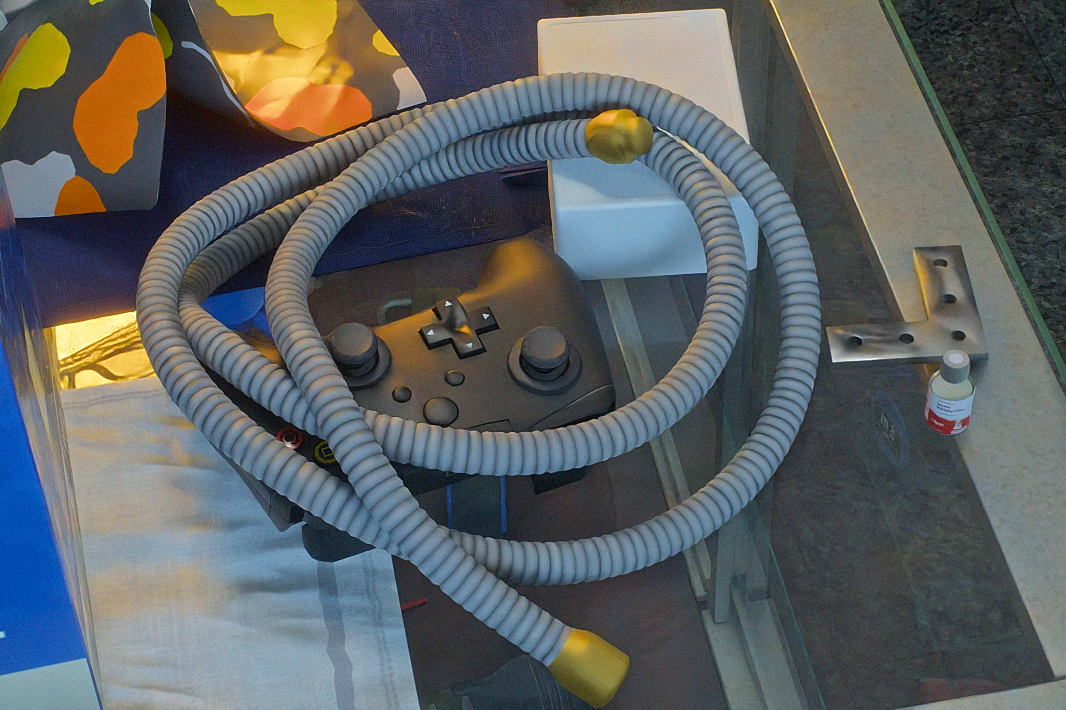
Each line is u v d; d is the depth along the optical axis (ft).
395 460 2.652
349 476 2.575
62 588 2.428
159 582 2.747
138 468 2.870
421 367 2.755
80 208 3.107
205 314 2.780
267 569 2.756
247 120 3.221
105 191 3.072
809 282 2.914
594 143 2.960
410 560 2.567
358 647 2.674
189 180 3.230
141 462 2.877
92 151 3.080
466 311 2.813
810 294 2.907
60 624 2.467
